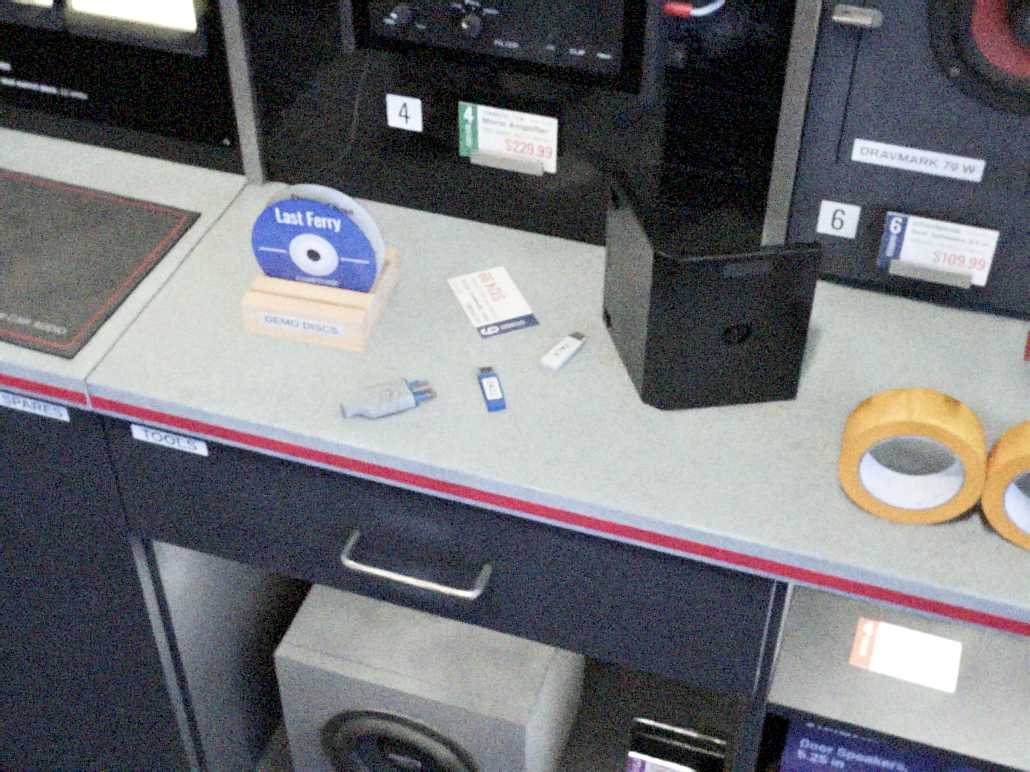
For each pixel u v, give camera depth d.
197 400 1.258
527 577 1.282
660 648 1.286
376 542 1.319
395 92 1.384
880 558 1.125
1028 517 1.130
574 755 1.919
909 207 1.285
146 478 1.369
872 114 1.239
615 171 1.230
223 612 1.687
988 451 1.213
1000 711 1.329
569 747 1.928
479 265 1.403
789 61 1.218
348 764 1.756
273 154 1.483
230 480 1.329
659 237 1.159
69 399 1.301
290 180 1.499
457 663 1.668
